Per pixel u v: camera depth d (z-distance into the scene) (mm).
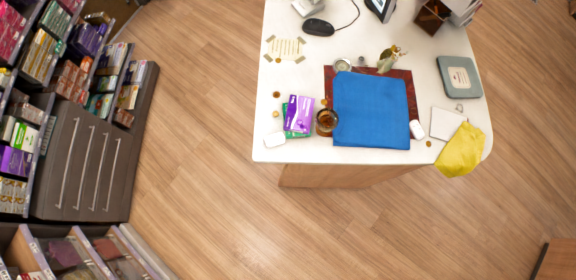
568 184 1522
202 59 2007
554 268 1137
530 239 1431
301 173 1029
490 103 1796
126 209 1603
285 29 835
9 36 693
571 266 1000
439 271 1446
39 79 902
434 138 702
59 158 1013
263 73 786
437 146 694
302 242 1568
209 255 1560
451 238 1509
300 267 1520
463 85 746
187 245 1583
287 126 686
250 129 1810
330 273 1498
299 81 773
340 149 706
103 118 1470
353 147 706
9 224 709
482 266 1420
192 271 1528
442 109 723
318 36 821
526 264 1373
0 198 693
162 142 1809
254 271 1522
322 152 705
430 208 1585
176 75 1975
